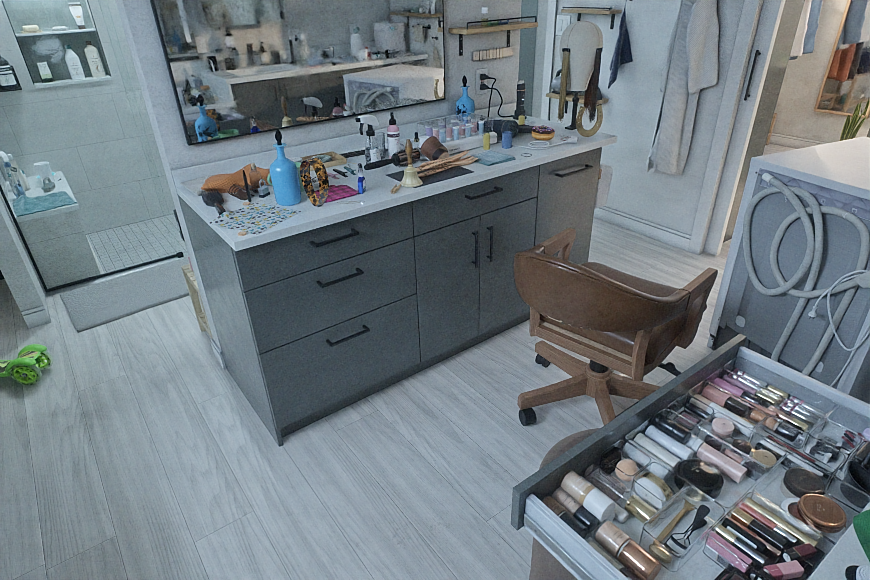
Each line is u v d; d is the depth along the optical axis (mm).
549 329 2000
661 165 3106
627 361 1823
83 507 1845
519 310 2578
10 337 2761
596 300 1549
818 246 1858
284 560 1653
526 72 5202
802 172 1909
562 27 3567
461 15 2483
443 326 2305
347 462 1980
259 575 1614
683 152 3135
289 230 1678
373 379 2181
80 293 3105
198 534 1740
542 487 1004
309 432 2117
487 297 2401
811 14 4314
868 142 2198
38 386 2414
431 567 1619
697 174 3158
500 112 2826
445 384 2339
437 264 2142
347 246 1858
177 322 2834
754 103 2828
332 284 1834
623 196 3617
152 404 2287
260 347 1810
